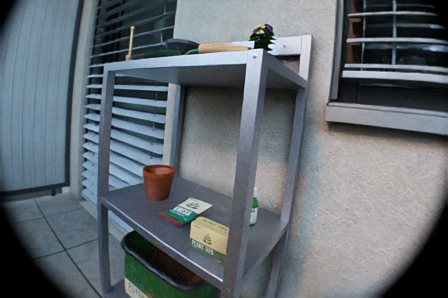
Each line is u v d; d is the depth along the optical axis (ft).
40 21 4.111
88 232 3.683
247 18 2.156
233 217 1.038
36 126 4.346
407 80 1.421
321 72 1.742
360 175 1.558
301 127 1.737
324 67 1.728
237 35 2.223
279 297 1.892
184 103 2.662
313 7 1.774
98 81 4.843
